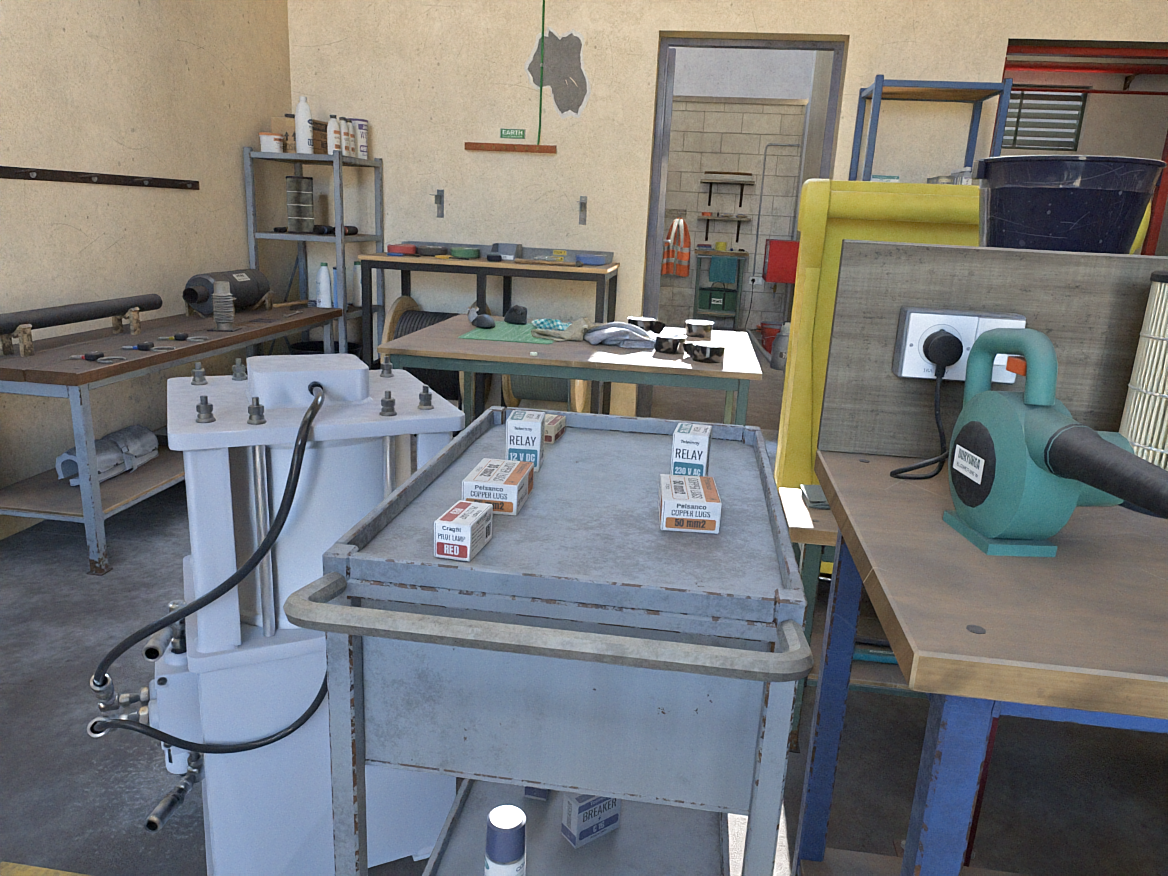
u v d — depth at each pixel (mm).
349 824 873
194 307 3583
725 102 8843
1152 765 1923
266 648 1307
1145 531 935
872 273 1126
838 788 1792
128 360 2628
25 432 2908
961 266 1108
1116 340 1105
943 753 694
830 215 2185
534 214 4529
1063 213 1157
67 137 2989
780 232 9130
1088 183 1134
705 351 2367
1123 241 1175
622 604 765
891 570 794
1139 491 656
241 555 1352
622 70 4283
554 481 1120
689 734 822
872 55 4108
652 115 4318
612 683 819
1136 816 1750
